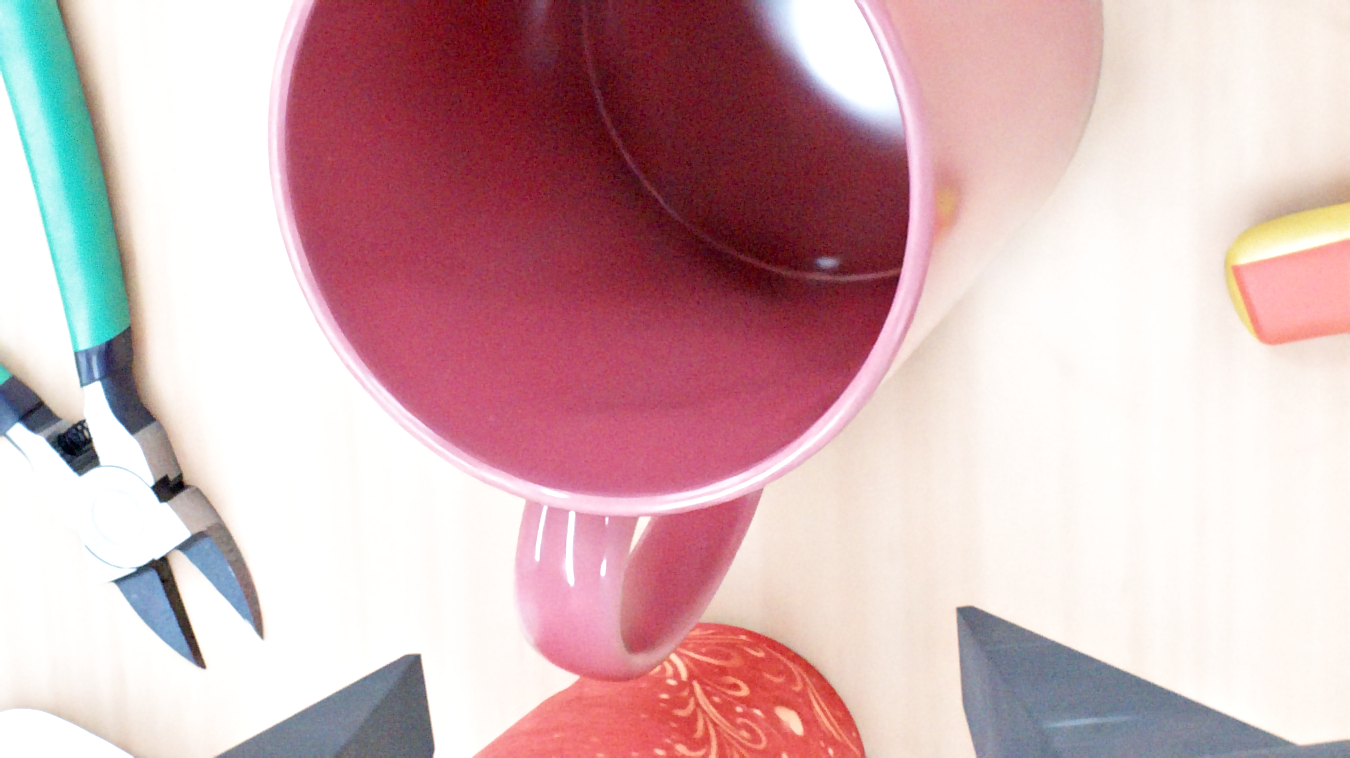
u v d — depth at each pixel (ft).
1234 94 1.184
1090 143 1.215
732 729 1.226
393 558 1.423
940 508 1.294
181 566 1.478
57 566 1.511
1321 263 1.145
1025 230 1.239
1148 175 1.209
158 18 1.385
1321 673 1.244
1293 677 1.250
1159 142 1.203
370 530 1.424
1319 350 1.202
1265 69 1.176
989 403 1.269
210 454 1.450
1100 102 1.208
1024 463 1.271
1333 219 1.147
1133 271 1.225
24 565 1.520
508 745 1.190
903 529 1.305
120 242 1.433
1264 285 1.157
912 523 1.302
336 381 1.406
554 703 1.249
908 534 1.305
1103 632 1.280
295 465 1.430
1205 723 0.653
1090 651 1.285
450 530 1.405
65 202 1.398
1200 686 1.269
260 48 1.367
